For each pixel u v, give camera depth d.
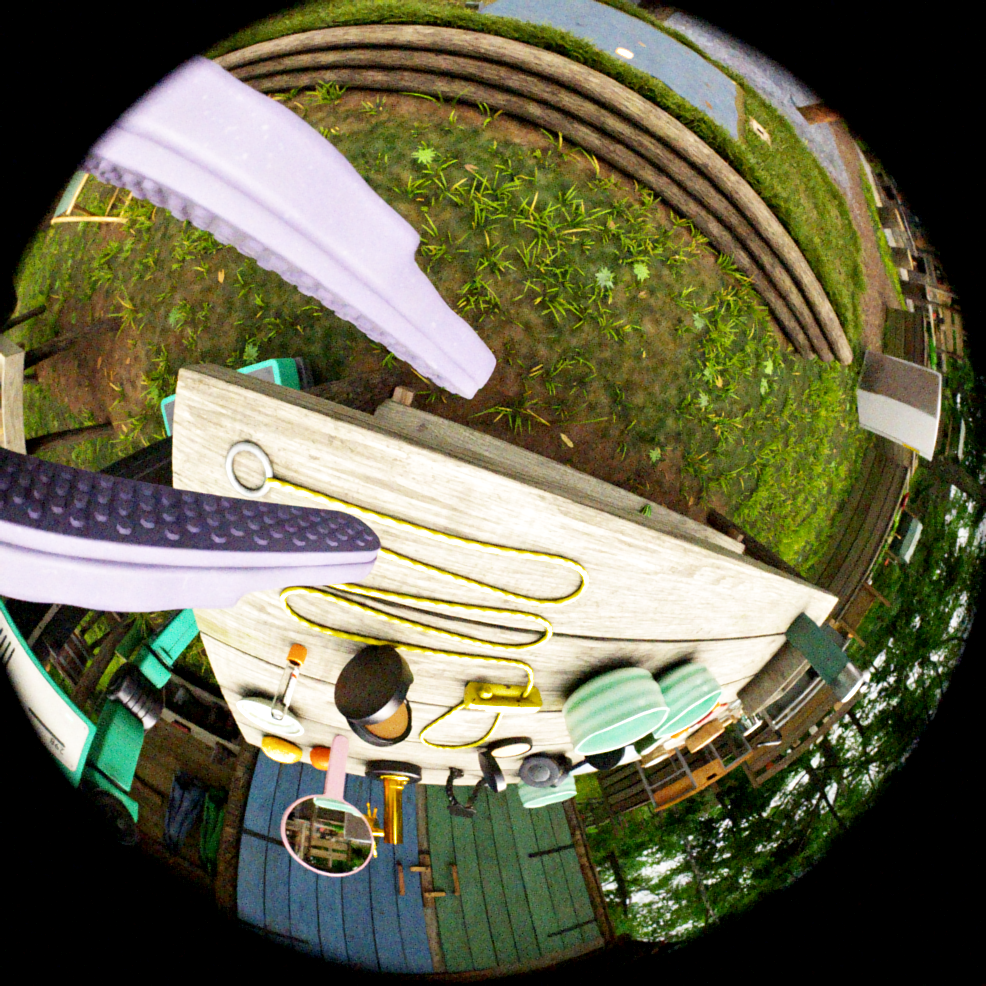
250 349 0.734
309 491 0.174
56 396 0.484
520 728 0.337
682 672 0.296
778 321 0.873
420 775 0.362
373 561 0.070
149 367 0.659
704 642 0.326
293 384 0.643
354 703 0.181
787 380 0.991
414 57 0.256
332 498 0.179
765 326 0.849
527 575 0.223
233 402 0.150
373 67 0.292
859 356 0.962
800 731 1.088
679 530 0.269
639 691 0.240
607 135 0.487
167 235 0.474
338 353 0.789
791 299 0.655
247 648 0.229
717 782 5.856
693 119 0.281
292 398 0.167
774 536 1.386
